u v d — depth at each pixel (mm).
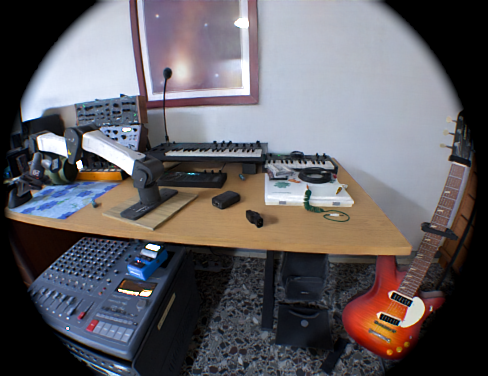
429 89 919
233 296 1180
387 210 1237
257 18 918
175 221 577
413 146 1055
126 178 908
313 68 985
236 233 517
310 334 896
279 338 910
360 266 1335
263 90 1065
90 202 702
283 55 980
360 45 903
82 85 1184
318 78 1001
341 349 857
